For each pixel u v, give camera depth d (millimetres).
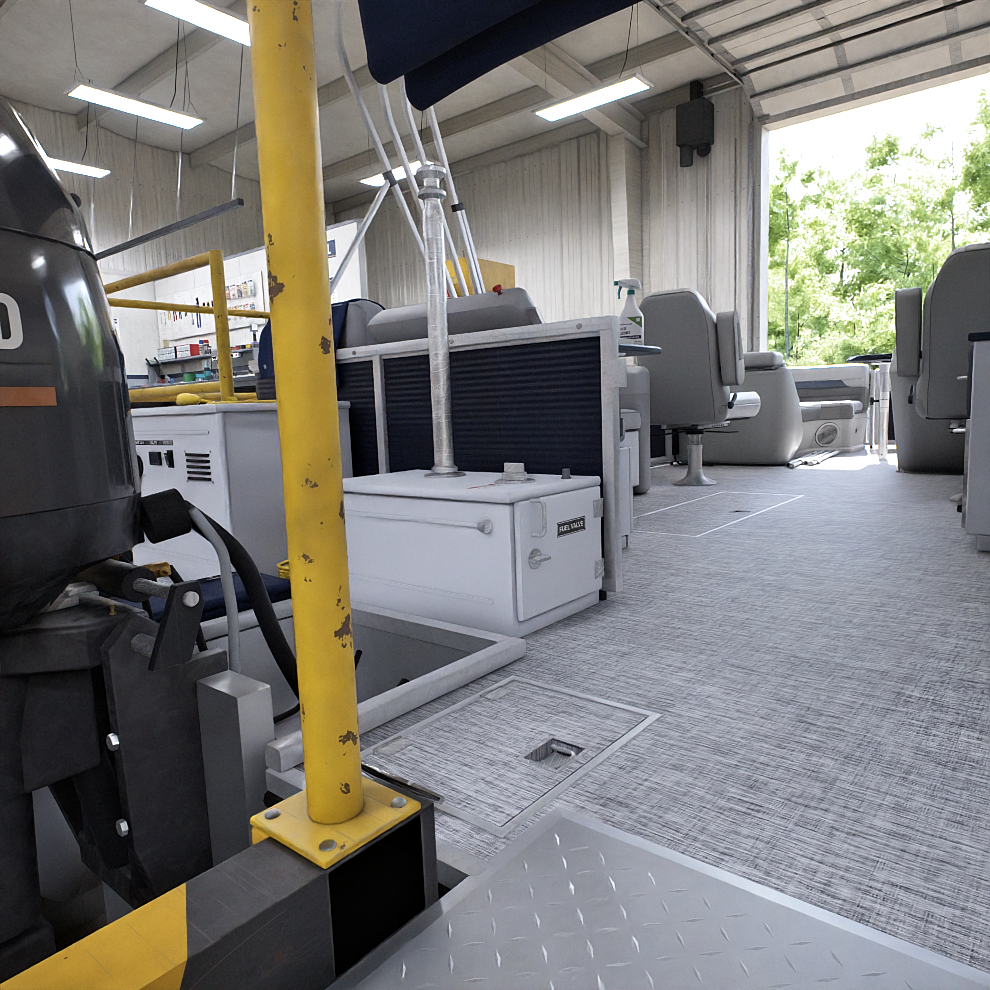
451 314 1914
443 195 1695
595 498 1617
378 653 1558
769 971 580
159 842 980
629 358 8731
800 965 585
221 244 10858
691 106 8034
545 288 9907
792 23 6464
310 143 568
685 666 1266
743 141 8011
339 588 613
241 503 1912
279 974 549
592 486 1628
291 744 947
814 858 728
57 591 891
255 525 1948
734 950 604
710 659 1295
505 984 577
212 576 1789
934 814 796
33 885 982
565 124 9300
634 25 7033
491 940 625
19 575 778
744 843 757
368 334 2230
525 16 2413
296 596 609
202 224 10608
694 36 6622
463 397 1920
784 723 1031
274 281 575
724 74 8006
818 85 7259
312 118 570
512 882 700
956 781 861
